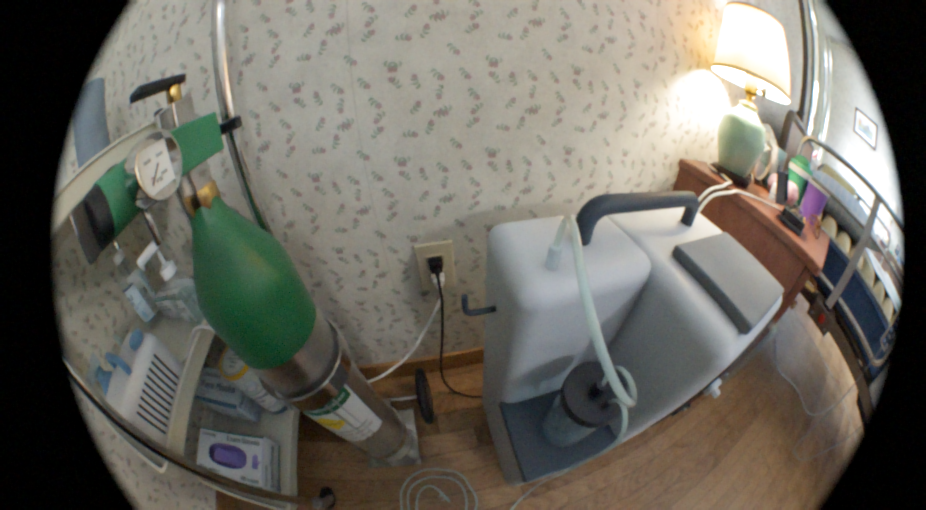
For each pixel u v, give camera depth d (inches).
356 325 21.70
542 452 11.35
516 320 9.10
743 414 17.88
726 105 15.90
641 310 9.82
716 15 9.63
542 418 13.00
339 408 10.50
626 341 10.91
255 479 9.75
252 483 9.34
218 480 4.98
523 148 15.68
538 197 18.19
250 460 10.87
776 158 13.80
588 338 10.85
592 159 17.21
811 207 10.01
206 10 4.13
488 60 11.93
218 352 19.74
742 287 6.85
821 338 19.26
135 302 7.02
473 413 24.76
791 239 8.30
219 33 3.58
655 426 21.04
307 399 8.40
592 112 14.96
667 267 8.87
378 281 19.31
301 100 10.56
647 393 9.26
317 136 12.07
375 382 27.15
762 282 6.91
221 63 4.37
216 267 5.12
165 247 11.22
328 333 10.11
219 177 10.95
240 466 10.23
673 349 7.91
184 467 3.27
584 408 8.61
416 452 20.03
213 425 13.30
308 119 11.33
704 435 18.10
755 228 11.67
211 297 5.05
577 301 8.71
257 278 6.14
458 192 16.55
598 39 11.79
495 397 15.13
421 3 9.18
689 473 15.11
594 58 12.61
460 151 14.93
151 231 2.76
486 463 20.34
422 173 15.19
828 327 8.69
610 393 8.97
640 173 18.93
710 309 6.91
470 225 18.29
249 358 6.45
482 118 13.98
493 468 19.90
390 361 26.28
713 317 6.65
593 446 11.24
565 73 13.06
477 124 14.14
